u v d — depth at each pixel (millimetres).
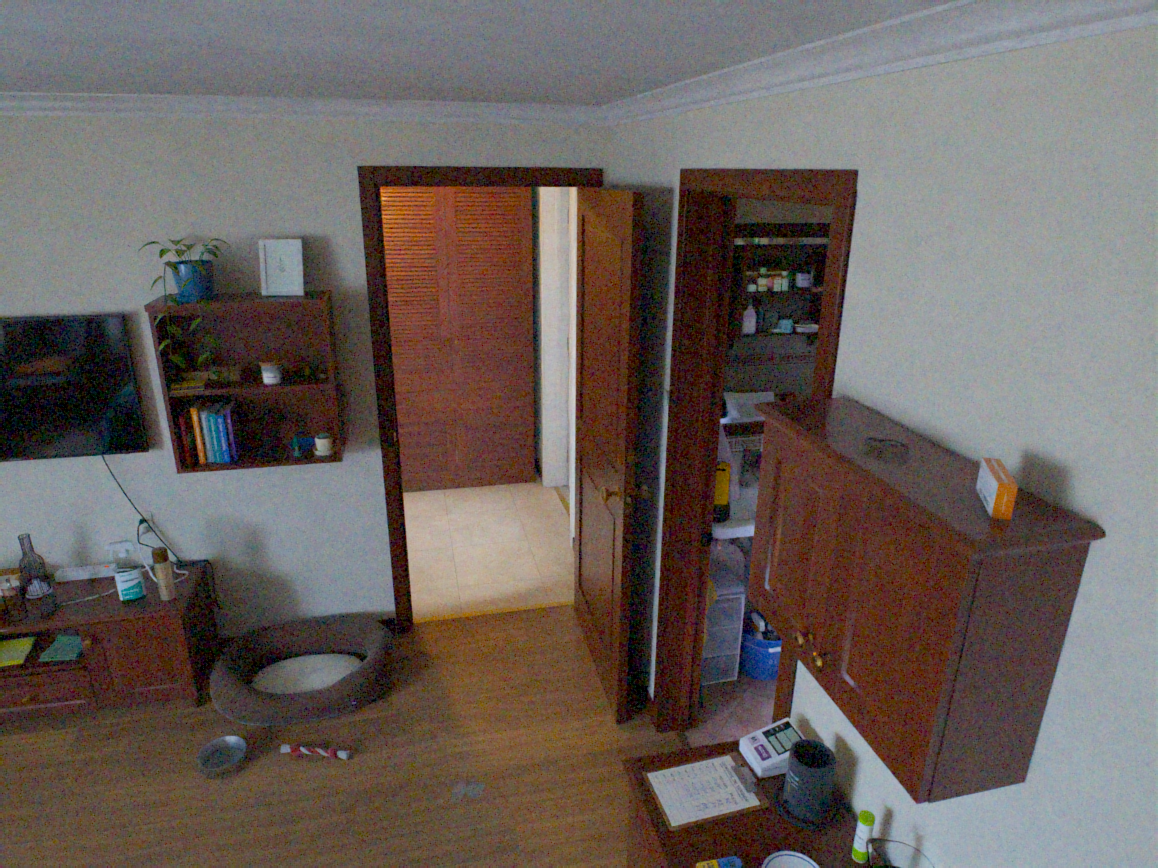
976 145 1125
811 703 1741
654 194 2574
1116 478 935
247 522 3214
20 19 1250
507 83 2195
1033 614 995
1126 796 946
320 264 2941
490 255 4680
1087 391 968
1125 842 951
